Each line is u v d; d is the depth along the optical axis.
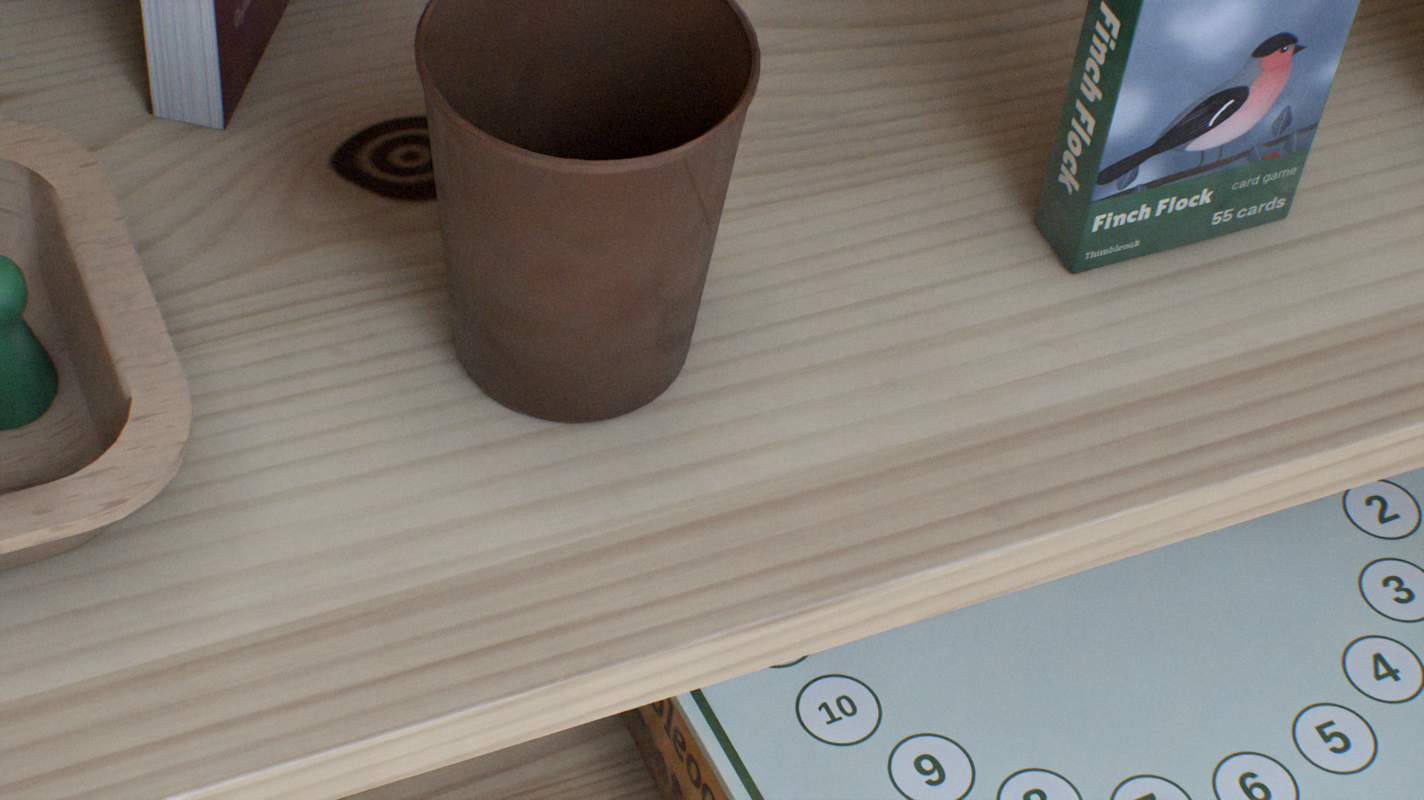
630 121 0.561
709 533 0.540
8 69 0.618
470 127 0.492
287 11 0.641
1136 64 0.553
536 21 0.542
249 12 0.610
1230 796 0.778
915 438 0.563
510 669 0.512
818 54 0.647
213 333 0.566
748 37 0.517
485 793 0.836
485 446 0.551
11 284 0.515
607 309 0.525
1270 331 0.594
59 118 0.608
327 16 0.641
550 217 0.502
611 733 0.856
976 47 0.654
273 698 0.503
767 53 0.646
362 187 0.601
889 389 0.572
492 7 0.533
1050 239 0.606
